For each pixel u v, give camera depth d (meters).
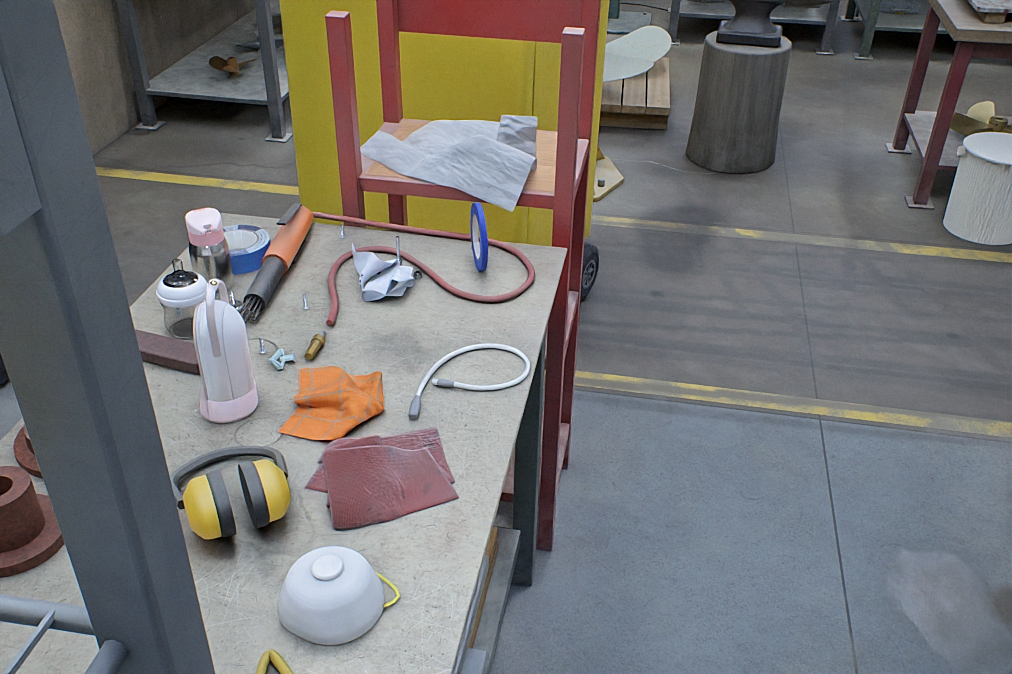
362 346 1.558
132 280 3.397
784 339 3.158
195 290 1.523
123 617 0.357
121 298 0.305
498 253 1.822
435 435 1.373
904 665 2.110
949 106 3.758
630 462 2.641
